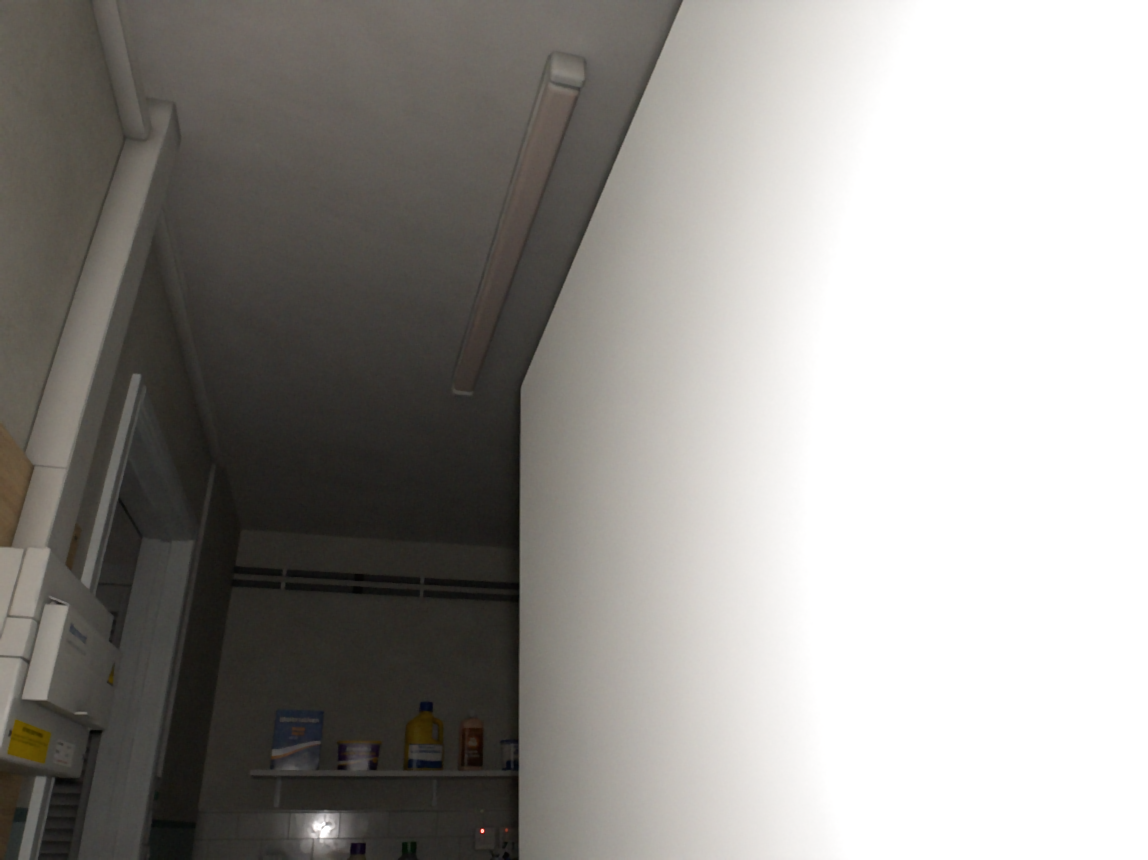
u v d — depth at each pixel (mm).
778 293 418
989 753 249
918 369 302
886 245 329
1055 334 240
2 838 1141
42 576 972
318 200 1773
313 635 3535
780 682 378
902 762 288
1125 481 212
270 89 1500
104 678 1171
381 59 1450
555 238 1913
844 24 376
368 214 1819
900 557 302
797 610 370
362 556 3754
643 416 610
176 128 1548
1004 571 251
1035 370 246
